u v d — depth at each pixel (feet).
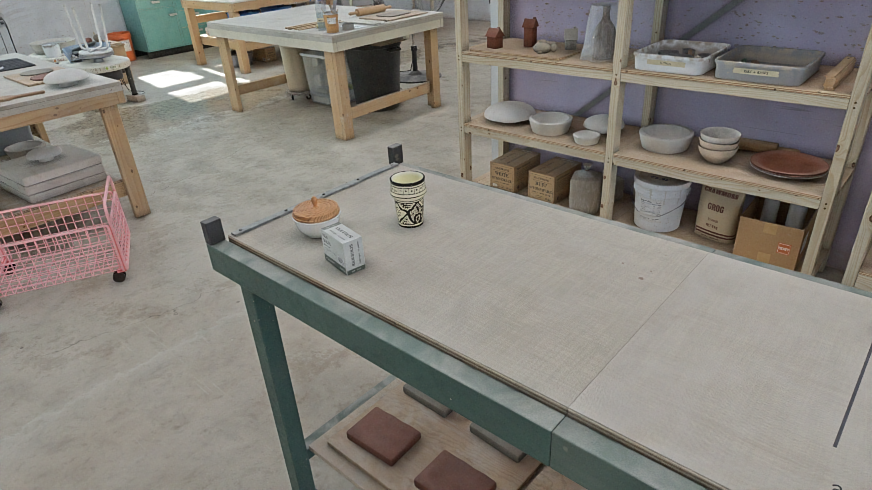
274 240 4.401
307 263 4.072
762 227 8.016
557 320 3.348
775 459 2.436
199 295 9.072
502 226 4.400
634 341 3.148
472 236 4.287
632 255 3.930
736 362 2.962
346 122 15.046
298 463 5.360
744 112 8.757
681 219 9.563
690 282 3.612
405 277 3.842
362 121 16.652
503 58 9.465
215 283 9.358
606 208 9.298
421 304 3.561
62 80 10.228
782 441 2.515
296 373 7.357
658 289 3.564
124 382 7.384
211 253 4.510
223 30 16.758
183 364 7.631
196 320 8.487
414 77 20.614
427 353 3.216
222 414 6.799
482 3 31.262
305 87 18.841
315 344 7.849
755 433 2.560
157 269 9.855
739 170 8.047
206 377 7.383
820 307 3.321
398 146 5.682
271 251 4.252
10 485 6.068
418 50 25.393
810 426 2.578
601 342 3.156
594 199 9.705
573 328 3.275
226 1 22.056
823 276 8.606
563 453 2.687
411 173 4.460
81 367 7.690
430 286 3.731
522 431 2.824
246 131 16.414
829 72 6.865
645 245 4.037
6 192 11.111
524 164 10.770
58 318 8.726
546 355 3.087
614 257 3.920
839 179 7.009
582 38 9.982
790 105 8.322
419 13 16.019
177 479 6.020
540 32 10.459
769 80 7.143
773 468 2.398
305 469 5.456
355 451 5.229
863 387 2.765
